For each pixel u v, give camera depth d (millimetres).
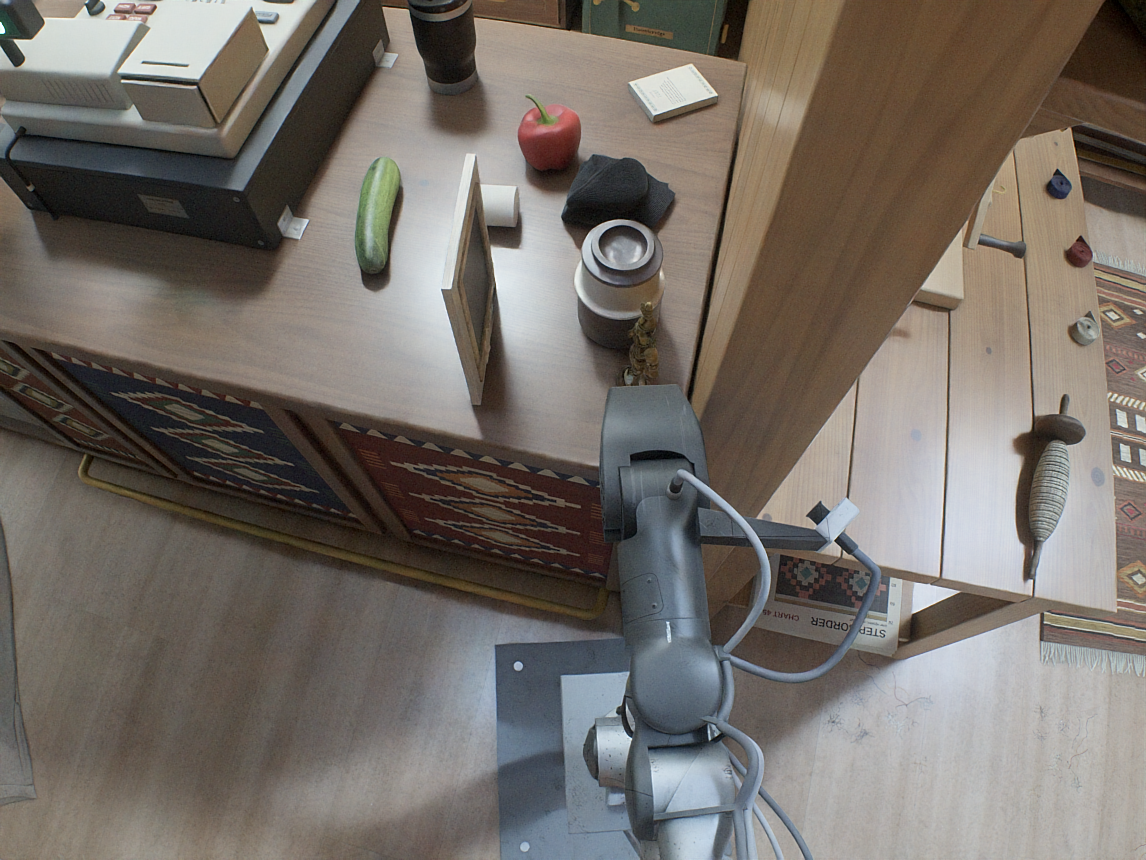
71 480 1723
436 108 1023
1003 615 1128
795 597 1437
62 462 1742
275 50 852
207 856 1389
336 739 1503
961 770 1488
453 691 1552
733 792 480
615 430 595
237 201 830
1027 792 1464
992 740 1514
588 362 858
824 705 1550
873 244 398
